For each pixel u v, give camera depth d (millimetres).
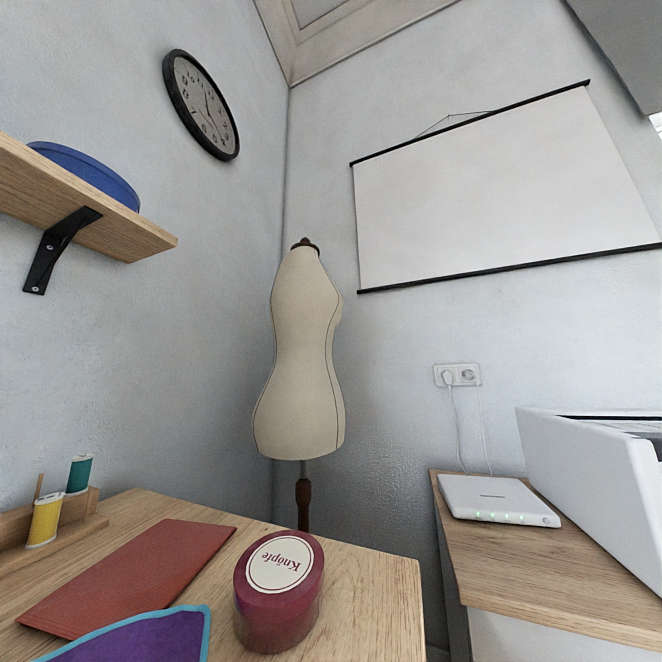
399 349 848
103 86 462
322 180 1199
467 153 914
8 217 328
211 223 733
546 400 656
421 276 867
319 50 1404
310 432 469
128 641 166
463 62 1045
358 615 194
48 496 282
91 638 167
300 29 1335
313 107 1378
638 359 602
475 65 1016
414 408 783
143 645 167
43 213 327
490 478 543
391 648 168
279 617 168
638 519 284
